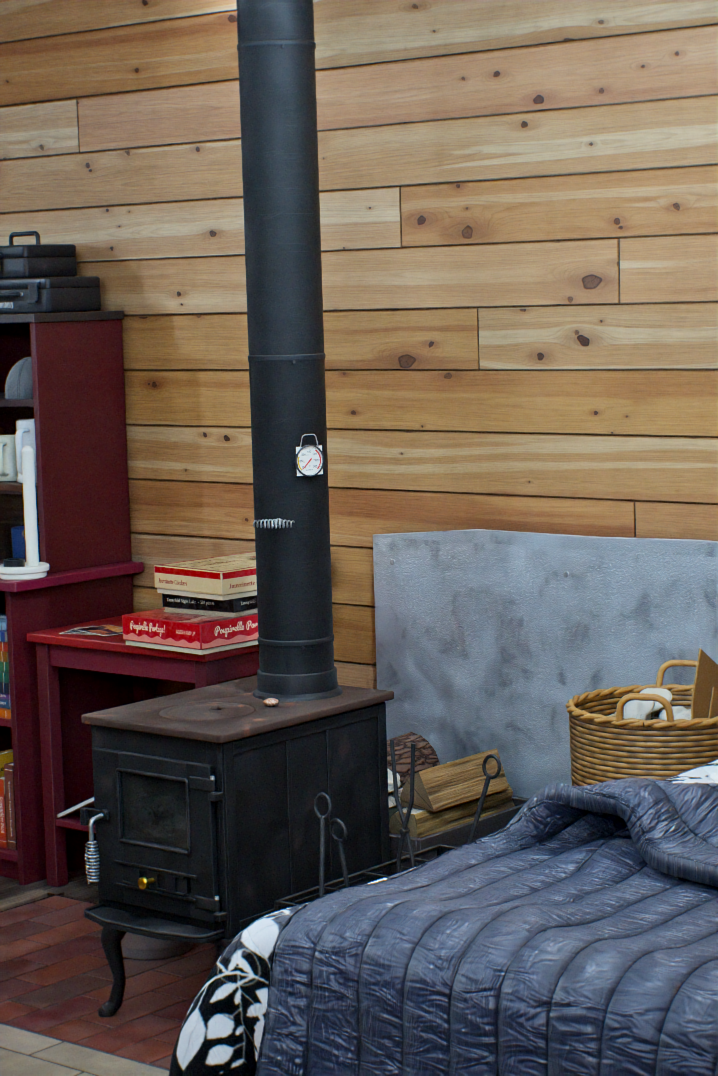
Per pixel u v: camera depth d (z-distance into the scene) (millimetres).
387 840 4505
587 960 2510
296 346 4343
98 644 5200
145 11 5308
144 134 5485
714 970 2442
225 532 5451
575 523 4783
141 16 5325
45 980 4633
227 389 5398
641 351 4631
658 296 4591
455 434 4965
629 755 4209
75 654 5292
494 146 4814
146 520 5623
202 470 5478
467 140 4858
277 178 4304
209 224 5376
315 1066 2682
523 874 2927
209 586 4999
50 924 5047
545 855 3016
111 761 4283
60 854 5410
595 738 4257
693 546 4554
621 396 4675
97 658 5244
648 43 4543
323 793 4046
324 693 4429
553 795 3034
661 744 4185
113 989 4387
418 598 5031
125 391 5624
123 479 5629
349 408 5156
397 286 5026
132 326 5582
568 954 2529
